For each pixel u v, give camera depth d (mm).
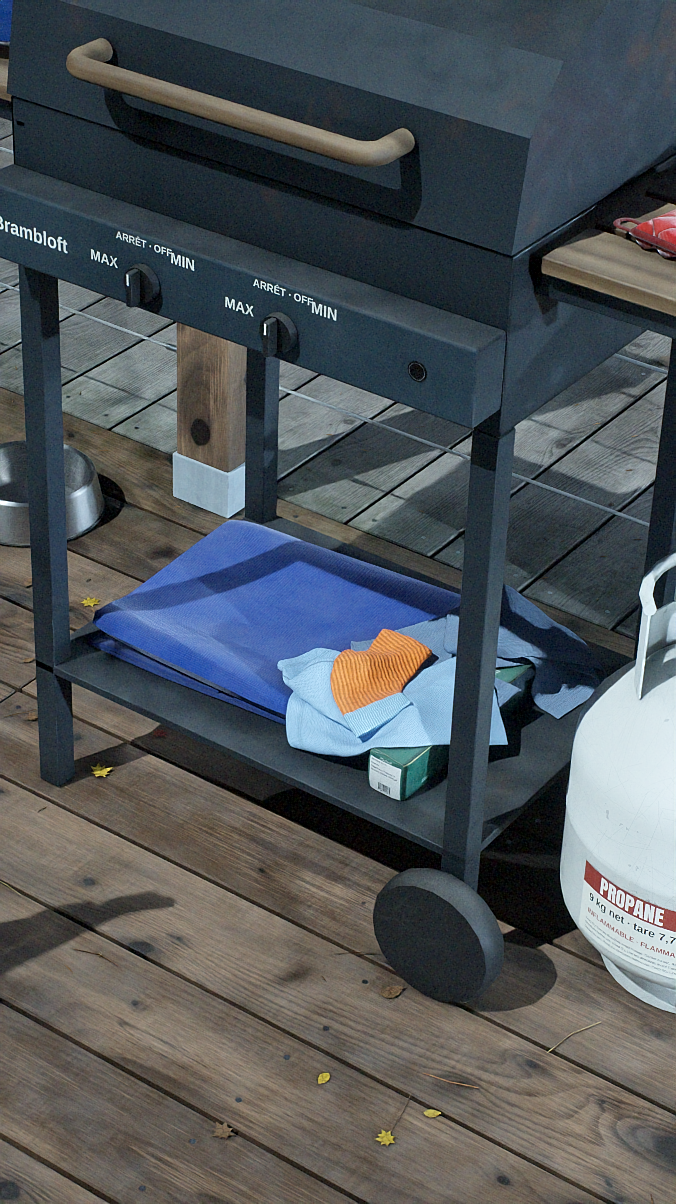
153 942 2587
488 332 2119
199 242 2255
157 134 2263
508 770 2576
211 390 3232
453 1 2114
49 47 2307
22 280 2464
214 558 2855
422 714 2552
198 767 2847
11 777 2821
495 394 2147
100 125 2306
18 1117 2367
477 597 2285
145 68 2248
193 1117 2374
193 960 2565
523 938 2612
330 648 2718
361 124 2130
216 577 2830
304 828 2758
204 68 2209
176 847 2722
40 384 2517
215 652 2677
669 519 2607
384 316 2139
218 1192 2293
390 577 2826
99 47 2245
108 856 2705
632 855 2377
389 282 2180
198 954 2574
